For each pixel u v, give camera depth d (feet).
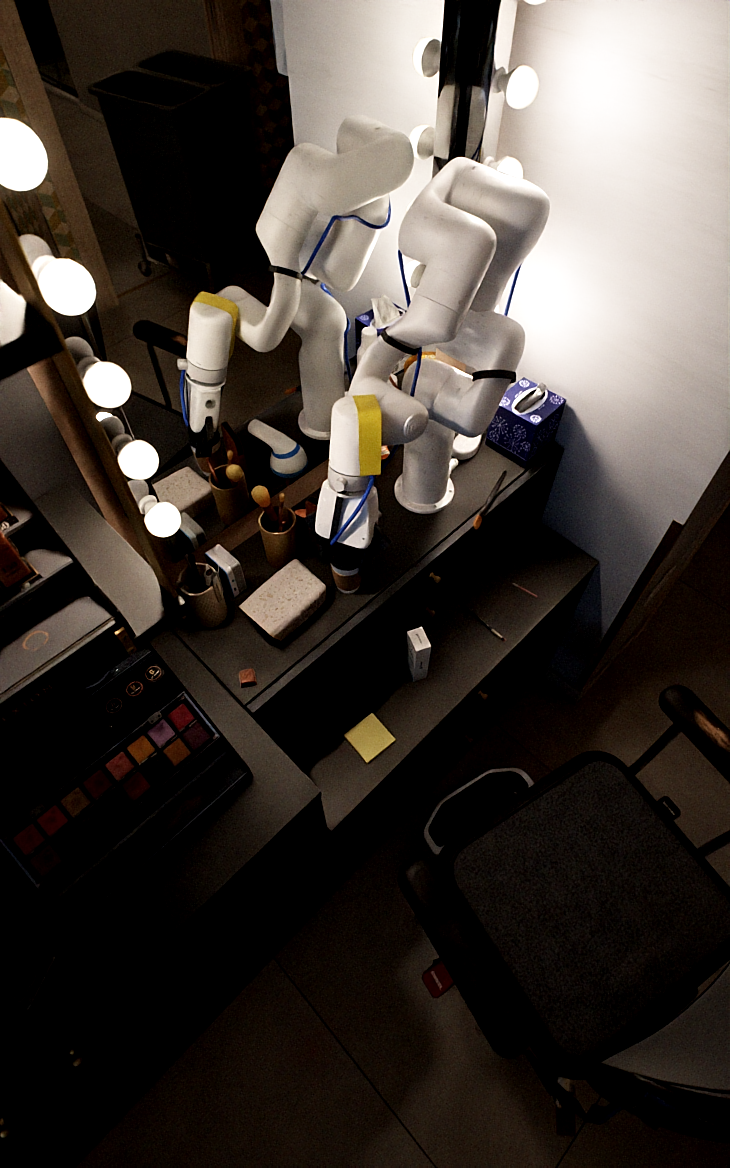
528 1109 4.821
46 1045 2.687
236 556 4.164
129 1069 3.892
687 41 2.822
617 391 4.128
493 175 3.118
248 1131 4.763
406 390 3.706
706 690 6.780
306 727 4.284
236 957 4.189
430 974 4.318
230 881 3.076
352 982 5.298
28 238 2.072
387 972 5.336
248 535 4.251
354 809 4.083
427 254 3.070
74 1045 2.868
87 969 2.843
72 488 2.868
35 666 2.240
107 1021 3.008
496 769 5.696
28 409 2.568
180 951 3.190
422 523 4.311
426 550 4.179
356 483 3.301
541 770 6.303
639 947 3.952
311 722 4.296
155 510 3.007
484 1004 3.179
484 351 3.420
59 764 2.996
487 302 3.448
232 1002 5.226
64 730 3.048
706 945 3.962
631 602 5.186
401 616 4.337
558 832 4.346
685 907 4.077
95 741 3.018
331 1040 5.075
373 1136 4.740
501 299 4.370
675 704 4.095
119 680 3.199
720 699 6.719
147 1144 4.726
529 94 3.056
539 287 4.098
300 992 5.261
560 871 4.204
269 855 3.322
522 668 5.586
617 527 4.823
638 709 6.663
